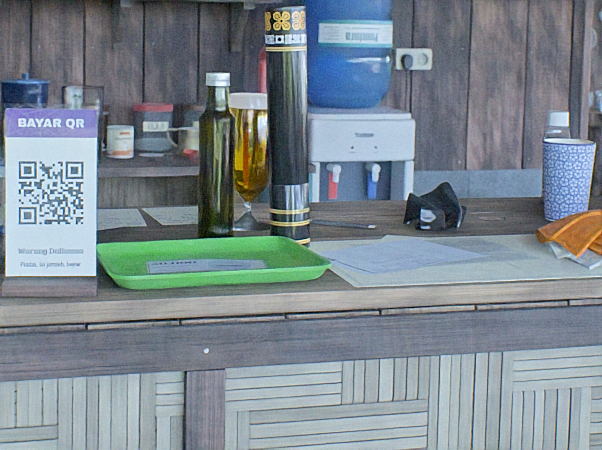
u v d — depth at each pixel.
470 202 1.890
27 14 3.176
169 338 1.184
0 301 1.176
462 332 1.268
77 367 1.163
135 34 3.257
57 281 1.218
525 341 1.289
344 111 3.083
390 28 3.137
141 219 1.669
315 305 1.244
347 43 3.070
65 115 1.215
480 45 3.527
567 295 1.321
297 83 1.440
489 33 3.531
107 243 1.391
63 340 1.157
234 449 1.228
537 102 3.593
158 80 3.284
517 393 1.309
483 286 1.293
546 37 3.581
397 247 1.485
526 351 1.305
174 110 3.304
